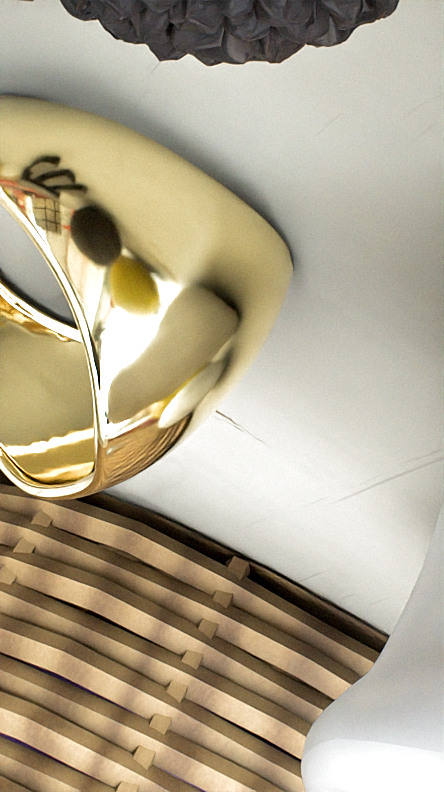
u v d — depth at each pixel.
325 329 0.224
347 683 0.295
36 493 0.220
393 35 0.170
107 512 0.300
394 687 0.152
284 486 0.271
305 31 0.128
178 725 0.281
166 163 0.194
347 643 0.301
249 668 0.290
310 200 0.200
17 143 0.192
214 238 0.194
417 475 0.249
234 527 0.294
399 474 0.251
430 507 0.256
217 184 0.199
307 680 0.294
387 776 0.149
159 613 0.289
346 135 0.187
